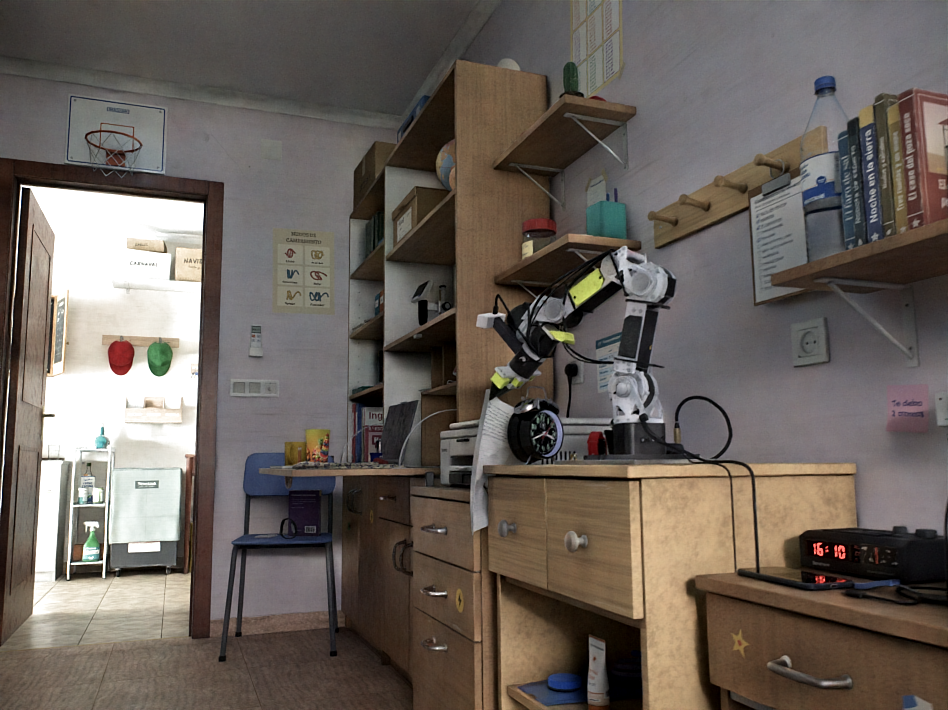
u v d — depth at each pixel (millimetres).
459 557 1824
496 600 1745
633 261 1524
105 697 2608
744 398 1614
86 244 5907
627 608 1168
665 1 1936
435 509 2004
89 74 3574
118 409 5850
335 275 3898
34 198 3681
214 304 3666
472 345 2321
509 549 1583
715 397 1701
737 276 1648
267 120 3869
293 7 3088
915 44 1263
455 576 1845
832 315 1404
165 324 6038
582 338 2273
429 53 3445
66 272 5836
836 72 1416
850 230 1149
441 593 1896
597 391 2181
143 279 5739
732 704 1117
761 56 1603
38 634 3591
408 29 3253
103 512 5732
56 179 3497
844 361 1375
